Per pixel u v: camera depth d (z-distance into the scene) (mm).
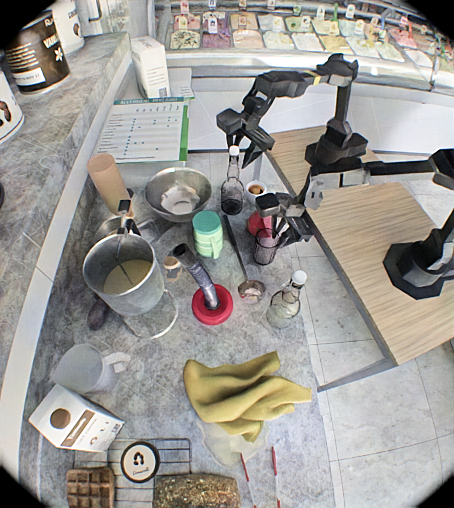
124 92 1219
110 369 614
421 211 975
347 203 980
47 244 593
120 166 941
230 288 734
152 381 604
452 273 804
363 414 1348
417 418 1328
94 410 421
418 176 512
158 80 1075
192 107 1988
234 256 789
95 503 447
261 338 664
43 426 367
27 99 362
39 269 559
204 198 867
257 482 504
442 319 747
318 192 571
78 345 640
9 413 422
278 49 1948
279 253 798
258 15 2232
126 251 558
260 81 578
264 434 553
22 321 493
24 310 502
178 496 423
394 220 945
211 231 698
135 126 972
